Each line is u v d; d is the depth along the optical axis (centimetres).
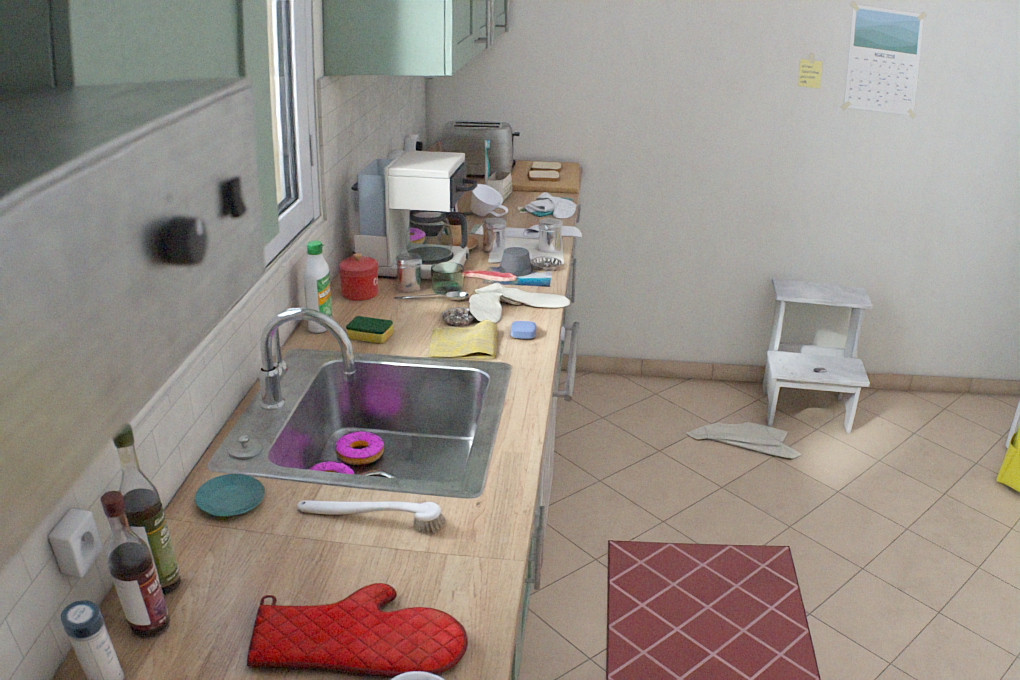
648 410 351.0
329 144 220.7
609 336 372.8
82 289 36.5
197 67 77.8
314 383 183.9
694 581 256.9
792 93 318.7
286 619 114.9
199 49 77.6
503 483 151.1
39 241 32.7
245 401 174.2
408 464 185.3
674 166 337.5
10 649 93.5
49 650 102.7
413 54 209.2
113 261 39.1
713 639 233.8
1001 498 289.9
